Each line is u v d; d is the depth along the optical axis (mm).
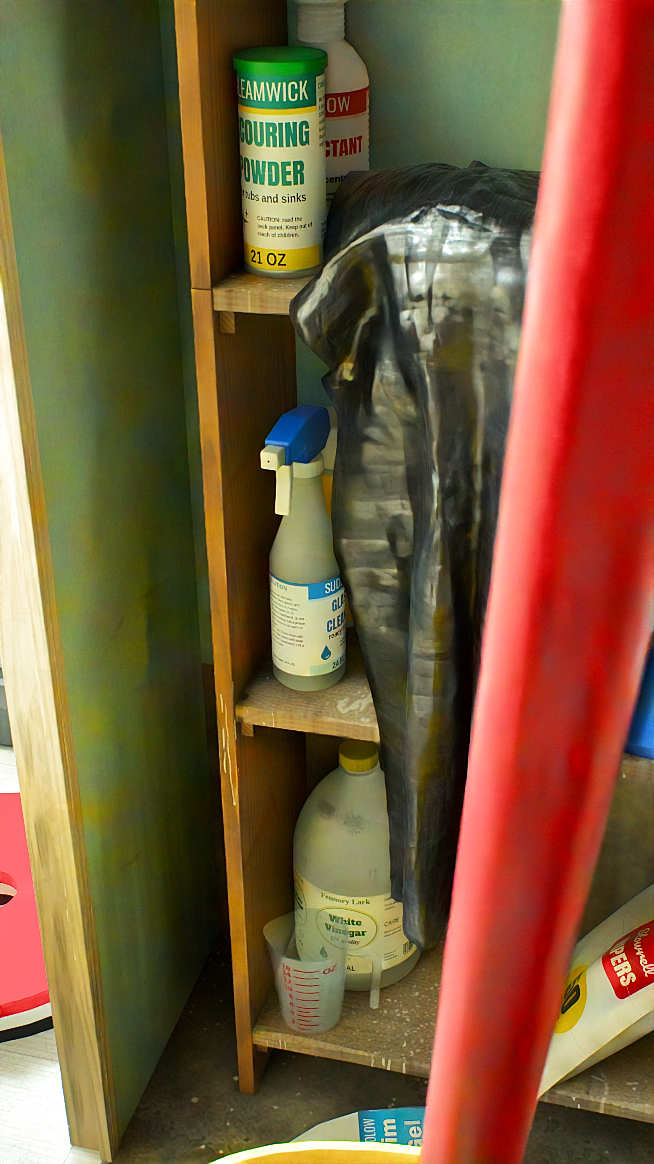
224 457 1339
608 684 216
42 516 1272
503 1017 288
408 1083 1740
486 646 226
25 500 1246
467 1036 299
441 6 1332
